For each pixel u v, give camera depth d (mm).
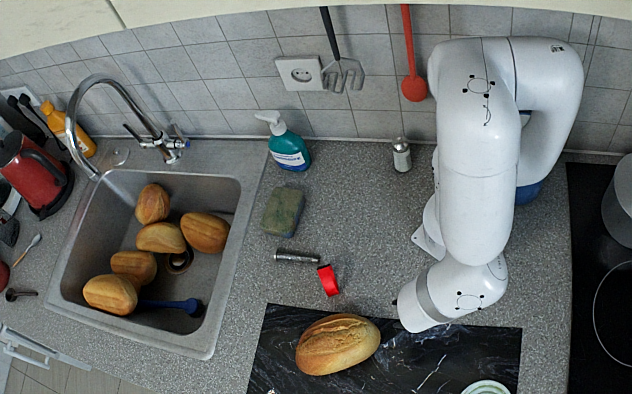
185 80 927
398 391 710
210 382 779
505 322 733
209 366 796
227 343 815
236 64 860
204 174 1041
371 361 748
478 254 448
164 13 341
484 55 412
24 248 1051
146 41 835
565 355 673
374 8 686
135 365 820
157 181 1115
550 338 697
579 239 771
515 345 706
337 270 853
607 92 712
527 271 771
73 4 339
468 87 375
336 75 801
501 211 419
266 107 963
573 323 694
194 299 1026
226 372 785
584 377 638
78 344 867
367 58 787
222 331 830
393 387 716
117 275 1005
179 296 1077
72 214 1072
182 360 811
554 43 413
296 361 736
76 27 366
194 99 981
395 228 874
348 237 885
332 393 730
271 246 908
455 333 743
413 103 866
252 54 828
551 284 747
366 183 941
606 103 735
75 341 872
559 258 768
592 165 843
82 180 1129
